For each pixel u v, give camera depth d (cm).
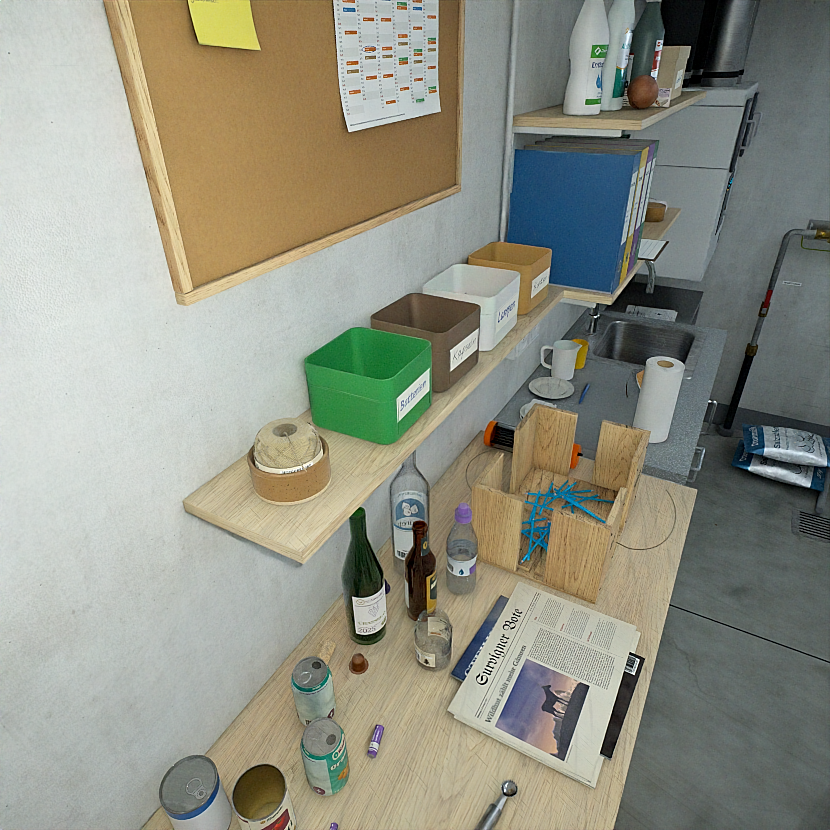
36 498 59.2
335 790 87.3
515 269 122.8
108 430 64.5
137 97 56.2
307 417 93.3
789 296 290.6
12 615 60.1
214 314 73.6
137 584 73.6
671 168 229.1
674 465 160.3
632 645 108.9
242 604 93.6
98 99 54.8
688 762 178.8
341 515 73.8
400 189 101.6
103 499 66.1
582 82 131.1
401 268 110.9
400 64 92.5
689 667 206.3
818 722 188.6
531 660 105.7
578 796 87.8
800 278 284.7
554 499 142.0
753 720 189.6
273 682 104.8
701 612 226.3
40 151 51.6
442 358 95.5
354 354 98.0
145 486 70.8
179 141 61.9
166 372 69.4
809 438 286.0
